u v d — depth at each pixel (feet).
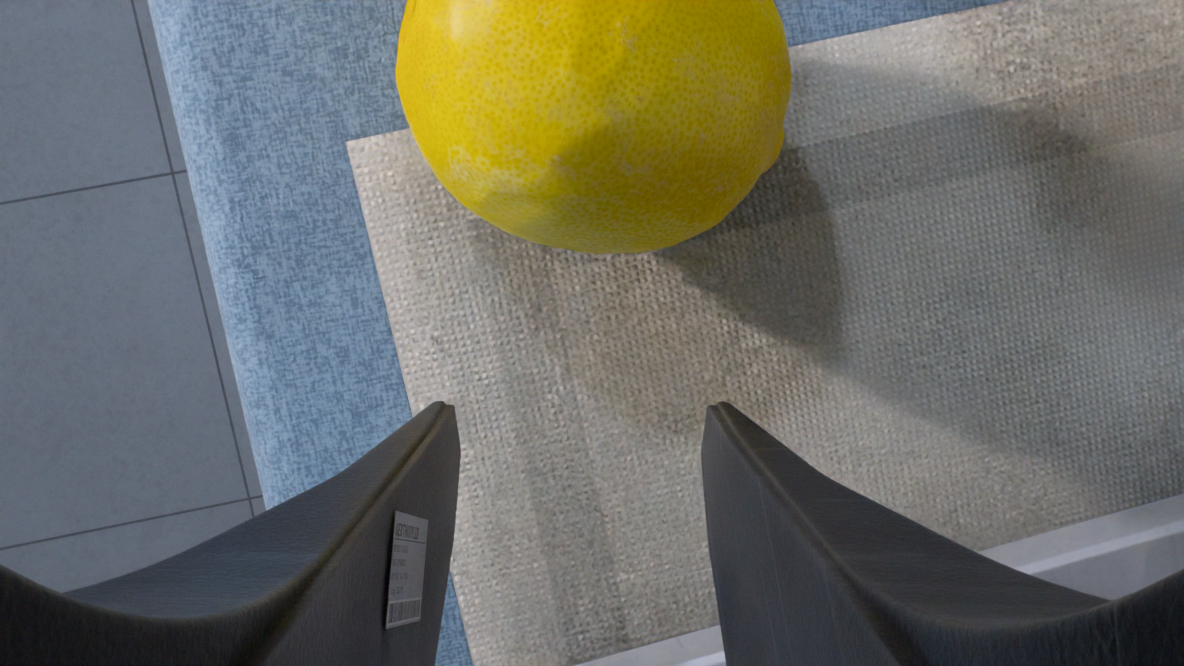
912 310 0.770
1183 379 0.802
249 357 0.731
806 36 0.735
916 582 0.249
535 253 0.733
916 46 0.742
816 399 0.771
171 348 3.538
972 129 0.755
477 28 0.529
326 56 0.703
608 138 0.541
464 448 0.748
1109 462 0.805
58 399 3.522
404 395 0.740
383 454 0.375
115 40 3.382
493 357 0.741
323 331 0.728
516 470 0.754
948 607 0.220
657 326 0.750
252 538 0.288
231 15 0.692
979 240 0.767
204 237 0.737
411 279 0.727
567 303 0.741
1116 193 0.774
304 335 0.727
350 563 0.286
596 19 0.523
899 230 0.760
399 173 0.716
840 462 0.781
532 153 0.545
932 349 0.776
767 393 0.767
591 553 0.769
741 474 0.379
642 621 0.781
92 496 3.579
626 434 0.759
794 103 0.738
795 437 0.774
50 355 3.499
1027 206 0.768
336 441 0.740
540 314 0.740
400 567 0.349
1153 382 0.799
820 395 0.771
